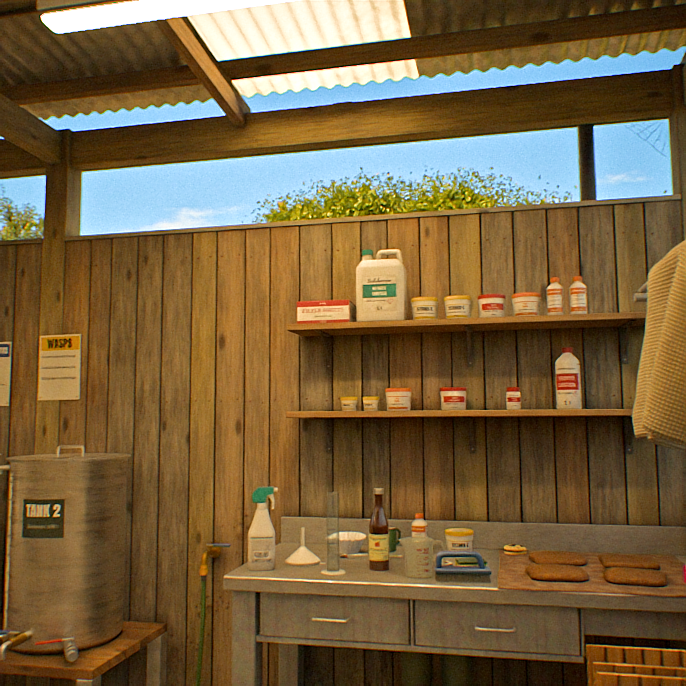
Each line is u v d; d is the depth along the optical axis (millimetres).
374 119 3001
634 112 2770
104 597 2657
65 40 2858
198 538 2964
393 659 2744
